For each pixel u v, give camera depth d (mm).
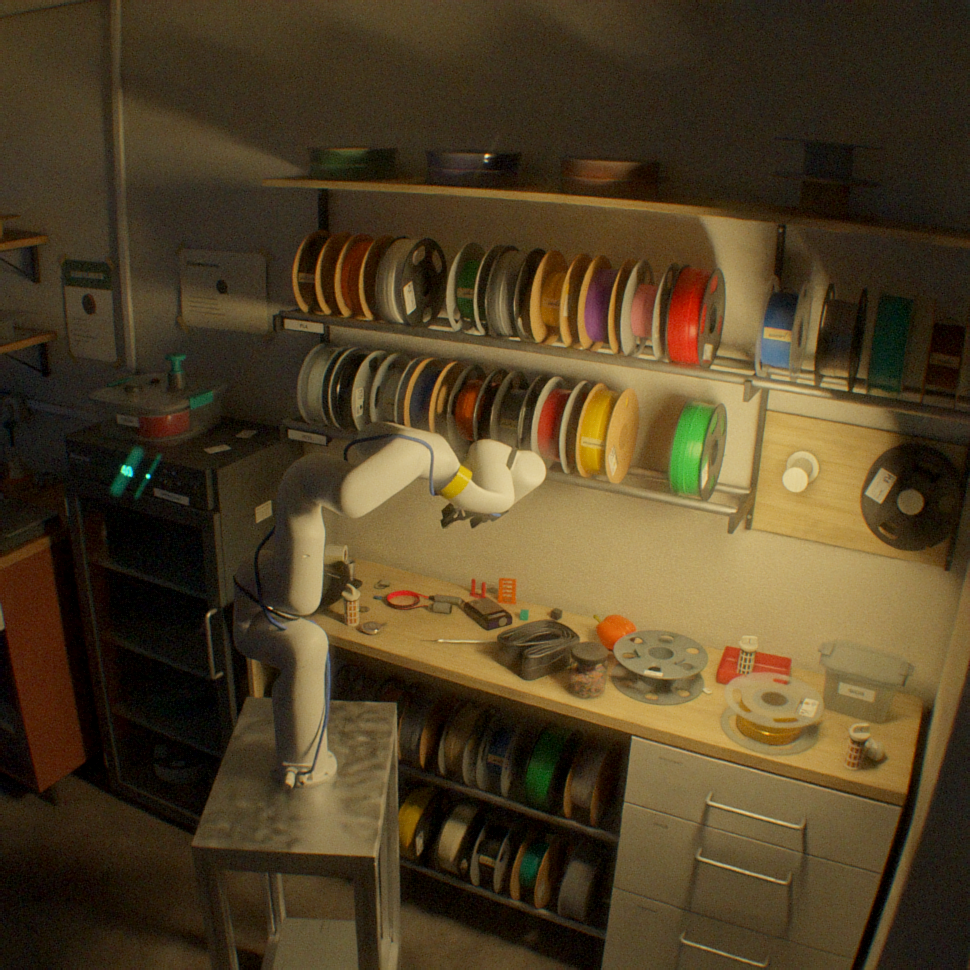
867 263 1849
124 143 2611
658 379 2130
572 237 2118
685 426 1927
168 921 2476
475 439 2131
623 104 1971
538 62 2022
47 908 2475
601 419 2004
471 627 2307
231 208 2510
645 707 2008
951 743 1421
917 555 1959
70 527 2609
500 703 2608
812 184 1694
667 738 1936
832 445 1976
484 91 2099
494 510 1897
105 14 2505
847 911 1864
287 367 2585
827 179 1635
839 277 1884
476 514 2084
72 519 2594
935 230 1639
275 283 2519
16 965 2271
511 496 1892
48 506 2885
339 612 2358
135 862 2679
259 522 2495
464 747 2281
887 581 2027
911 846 1574
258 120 2388
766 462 2054
